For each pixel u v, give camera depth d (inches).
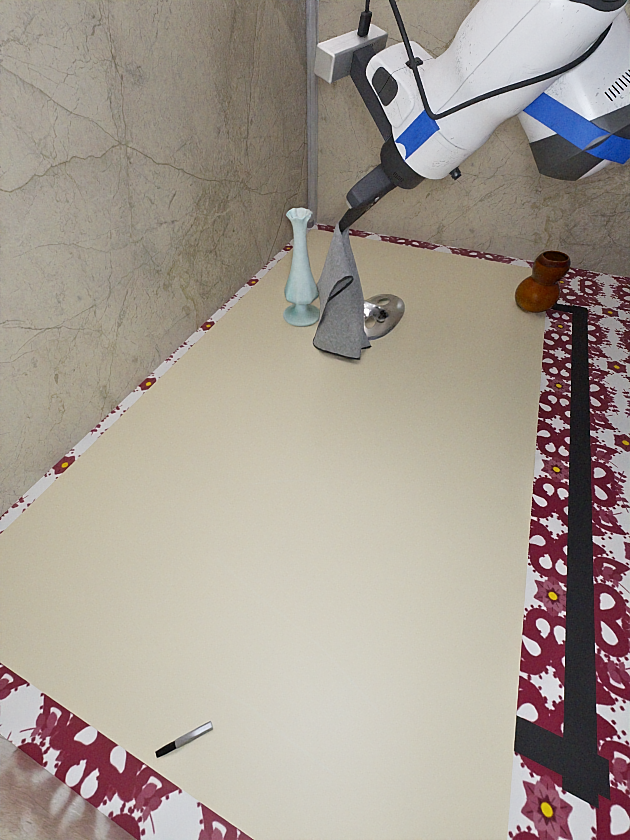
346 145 36.35
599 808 12.47
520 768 13.12
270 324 30.18
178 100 21.87
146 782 13.01
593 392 24.91
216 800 12.66
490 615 16.24
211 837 12.15
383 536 18.59
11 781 11.10
